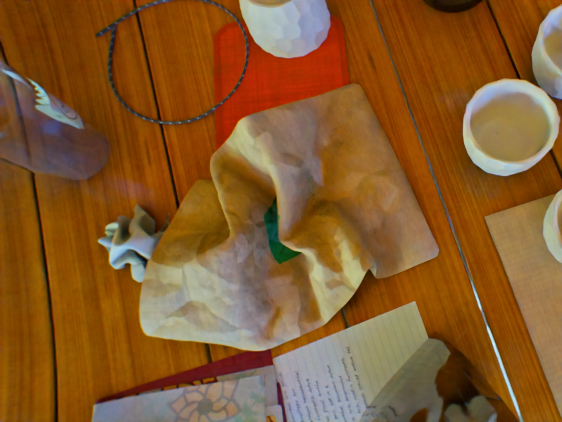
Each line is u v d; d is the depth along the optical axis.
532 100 0.452
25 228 0.467
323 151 0.484
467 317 0.450
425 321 0.449
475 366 0.439
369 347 0.442
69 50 0.518
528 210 0.475
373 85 0.513
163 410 0.420
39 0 0.532
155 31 0.526
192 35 0.525
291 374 0.435
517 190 0.484
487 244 0.469
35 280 0.454
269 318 0.436
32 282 0.454
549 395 0.434
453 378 0.243
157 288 0.408
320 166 0.478
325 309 0.428
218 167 0.453
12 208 0.472
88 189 0.478
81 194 0.476
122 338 0.441
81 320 0.445
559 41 0.511
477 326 0.448
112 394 0.428
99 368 0.434
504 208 0.479
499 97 0.463
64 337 0.441
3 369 0.435
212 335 0.418
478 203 0.480
